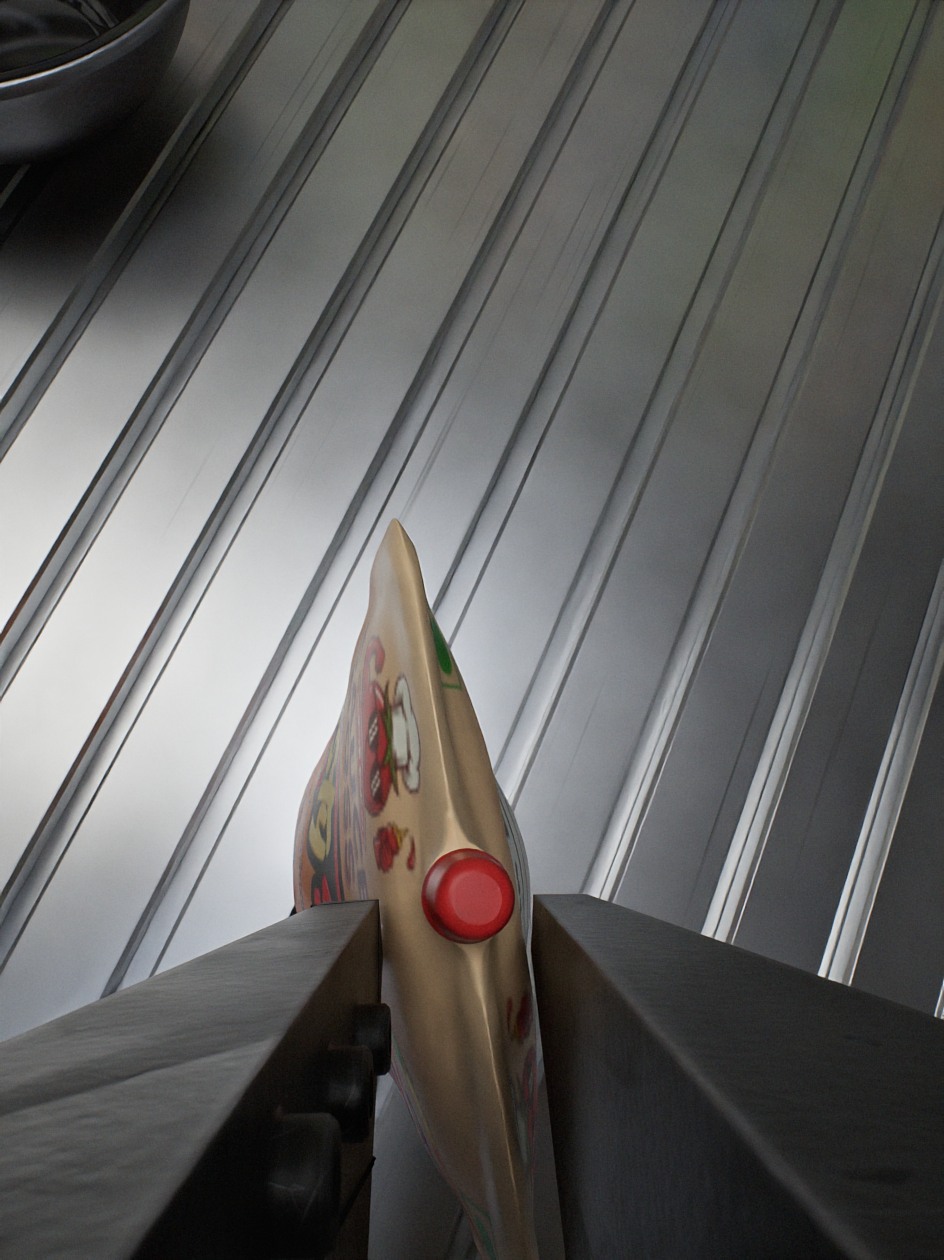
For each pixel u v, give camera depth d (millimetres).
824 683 314
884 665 318
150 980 65
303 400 330
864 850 313
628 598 313
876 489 335
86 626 290
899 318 353
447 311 331
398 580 105
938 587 341
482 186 346
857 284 355
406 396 322
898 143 373
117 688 287
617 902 288
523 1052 105
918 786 309
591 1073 69
